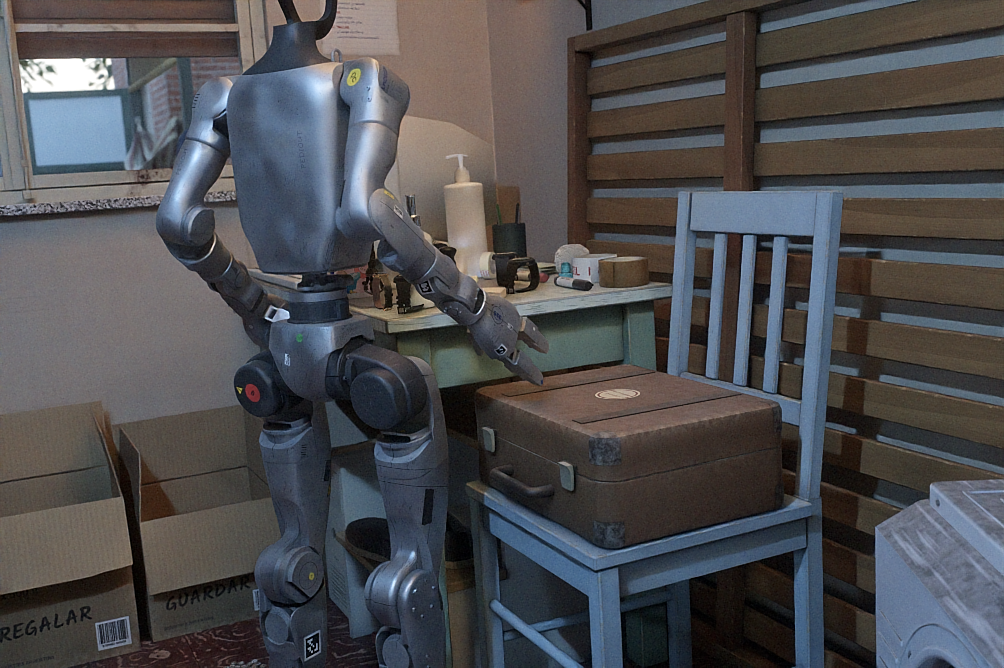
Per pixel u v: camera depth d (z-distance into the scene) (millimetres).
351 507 2285
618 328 1965
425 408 1560
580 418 1517
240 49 2628
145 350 2577
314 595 1719
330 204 1466
